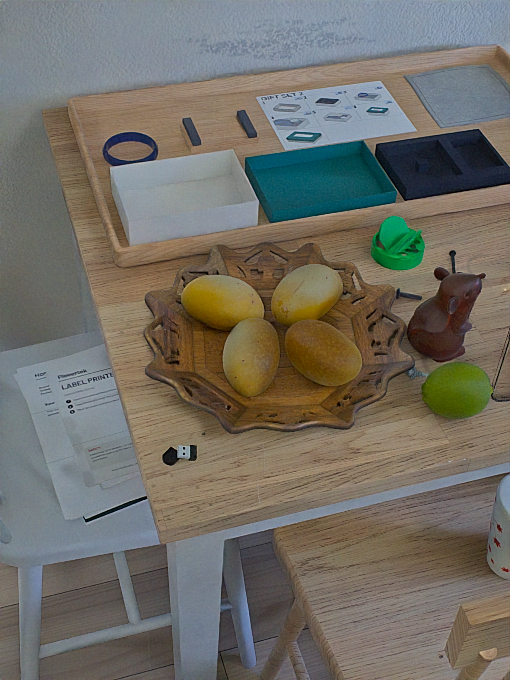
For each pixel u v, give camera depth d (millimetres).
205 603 1104
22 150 1487
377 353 1094
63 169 1335
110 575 1739
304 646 1659
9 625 1664
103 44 1406
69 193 1299
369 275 1209
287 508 979
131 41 1415
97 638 1461
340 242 1251
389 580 1233
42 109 1449
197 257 1219
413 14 1525
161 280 1187
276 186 1311
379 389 1077
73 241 1582
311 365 1032
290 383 1069
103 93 1417
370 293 1146
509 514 1145
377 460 1009
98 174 1317
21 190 1536
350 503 1077
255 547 1791
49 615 1680
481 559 1259
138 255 1189
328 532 1279
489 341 1136
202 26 1432
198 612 1114
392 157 1364
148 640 1655
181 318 1121
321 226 1246
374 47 1546
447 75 1531
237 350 1022
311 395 1057
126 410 1043
